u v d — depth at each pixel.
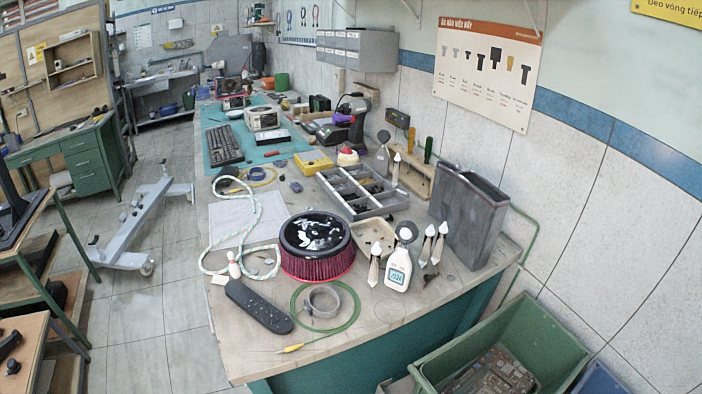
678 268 0.311
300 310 0.549
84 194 2.055
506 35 0.584
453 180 0.718
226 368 0.424
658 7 0.242
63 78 1.842
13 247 0.678
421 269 0.652
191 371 1.131
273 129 1.381
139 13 3.278
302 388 0.660
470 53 0.707
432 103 0.912
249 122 1.359
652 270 0.368
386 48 0.959
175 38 3.830
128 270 1.622
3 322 0.649
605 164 0.452
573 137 0.512
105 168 2.088
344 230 0.660
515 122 0.647
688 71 0.238
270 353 0.462
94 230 1.924
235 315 0.524
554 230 0.606
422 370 0.537
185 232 2.017
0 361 0.508
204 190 0.907
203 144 1.234
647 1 0.256
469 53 0.710
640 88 0.337
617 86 0.381
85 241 1.793
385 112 1.117
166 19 3.578
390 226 0.747
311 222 0.687
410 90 0.993
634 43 0.316
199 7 3.748
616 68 0.370
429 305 0.568
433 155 0.963
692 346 0.264
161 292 1.519
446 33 0.758
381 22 1.020
